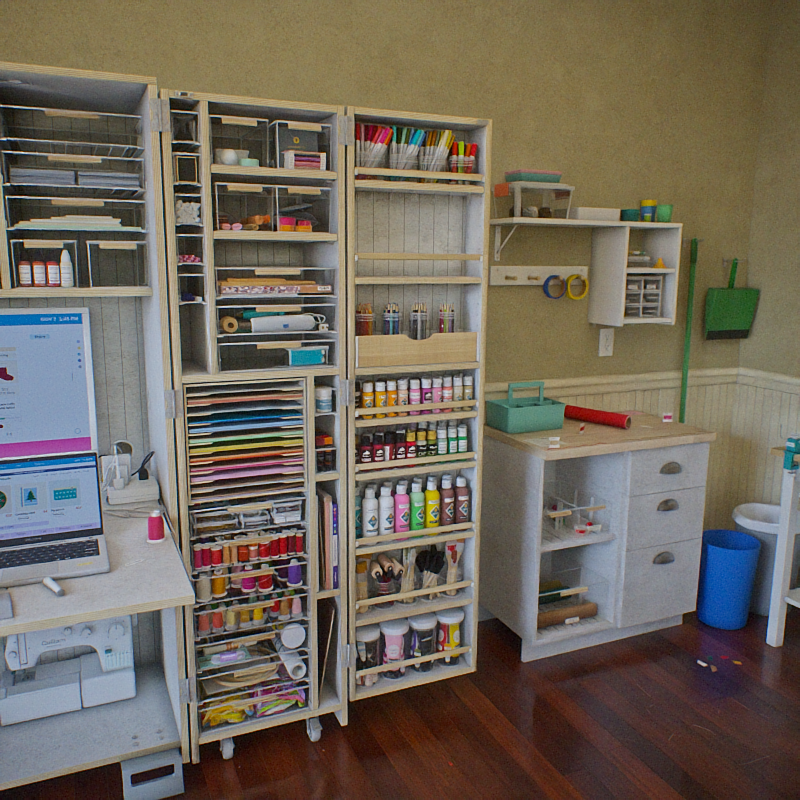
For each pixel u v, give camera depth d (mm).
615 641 2856
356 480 2147
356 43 2459
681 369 3275
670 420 2950
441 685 2551
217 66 2299
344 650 2224
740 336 3290
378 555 2325
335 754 2192
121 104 1988
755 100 3183
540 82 2756
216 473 2008
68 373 2104
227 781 2075
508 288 2852
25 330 2042
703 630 2948
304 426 2061
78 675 2229
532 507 2581
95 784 2059
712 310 3169
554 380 2984
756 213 3262
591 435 2709
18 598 1480
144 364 2303
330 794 2028
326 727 2318
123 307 2251
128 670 2259
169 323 1903
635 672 2643
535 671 2643
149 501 2071
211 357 1920
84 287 1958
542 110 2779
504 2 2645
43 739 2083
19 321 2032
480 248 2195
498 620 3014
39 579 1548
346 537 2164
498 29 2653
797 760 2184
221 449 1980
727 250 3265
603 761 2172
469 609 2411
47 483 1786
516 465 2657
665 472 2712
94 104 1991
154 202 1801
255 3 2312
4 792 2025
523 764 2156
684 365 3167
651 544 2768
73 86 1781
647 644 2836
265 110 1921
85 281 2196
